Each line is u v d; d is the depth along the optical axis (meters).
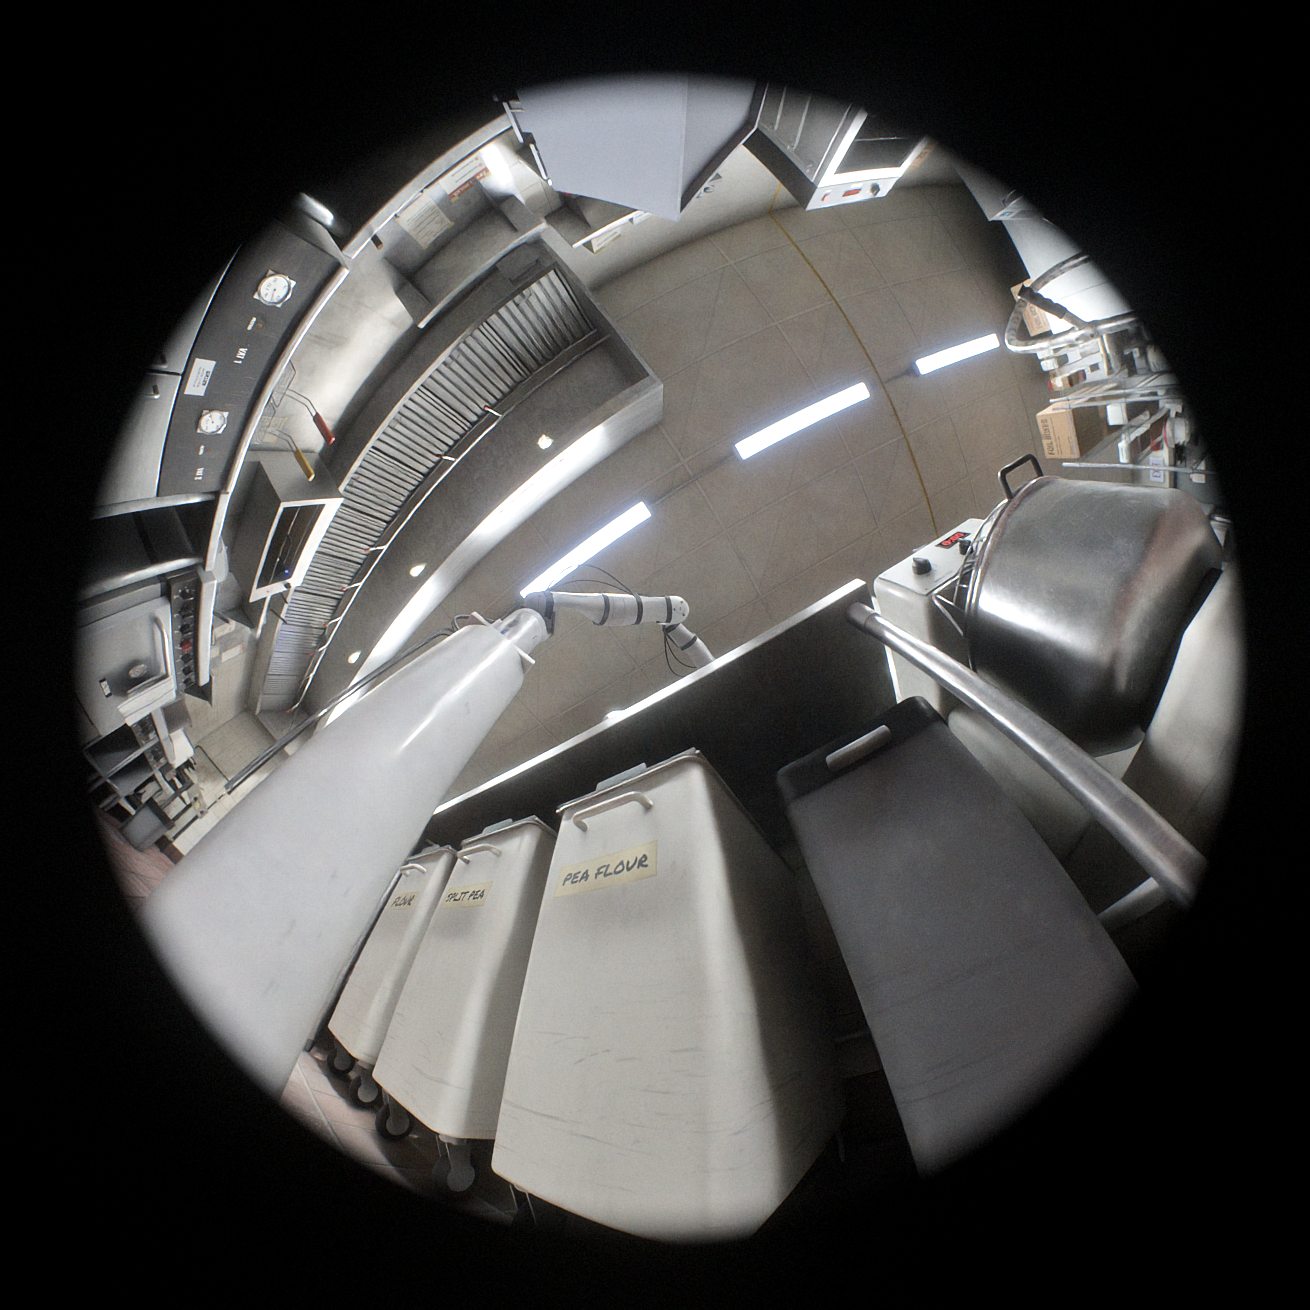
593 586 2.425
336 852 0.145
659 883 0.348
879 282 1.217
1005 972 0.108
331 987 0.097
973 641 0.403
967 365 1.413
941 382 1.539
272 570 1.227
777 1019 0.246
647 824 0.446
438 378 1.223
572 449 1.433
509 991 0.333
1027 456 0.281
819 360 1.613
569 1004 0.246
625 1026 0.205
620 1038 0.195
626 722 0.701
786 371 1.677
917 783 0.299
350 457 1.283
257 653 1.909
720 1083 0.135
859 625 0.535
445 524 2.079
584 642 2.635
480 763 3.317
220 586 0.997
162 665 0.446
